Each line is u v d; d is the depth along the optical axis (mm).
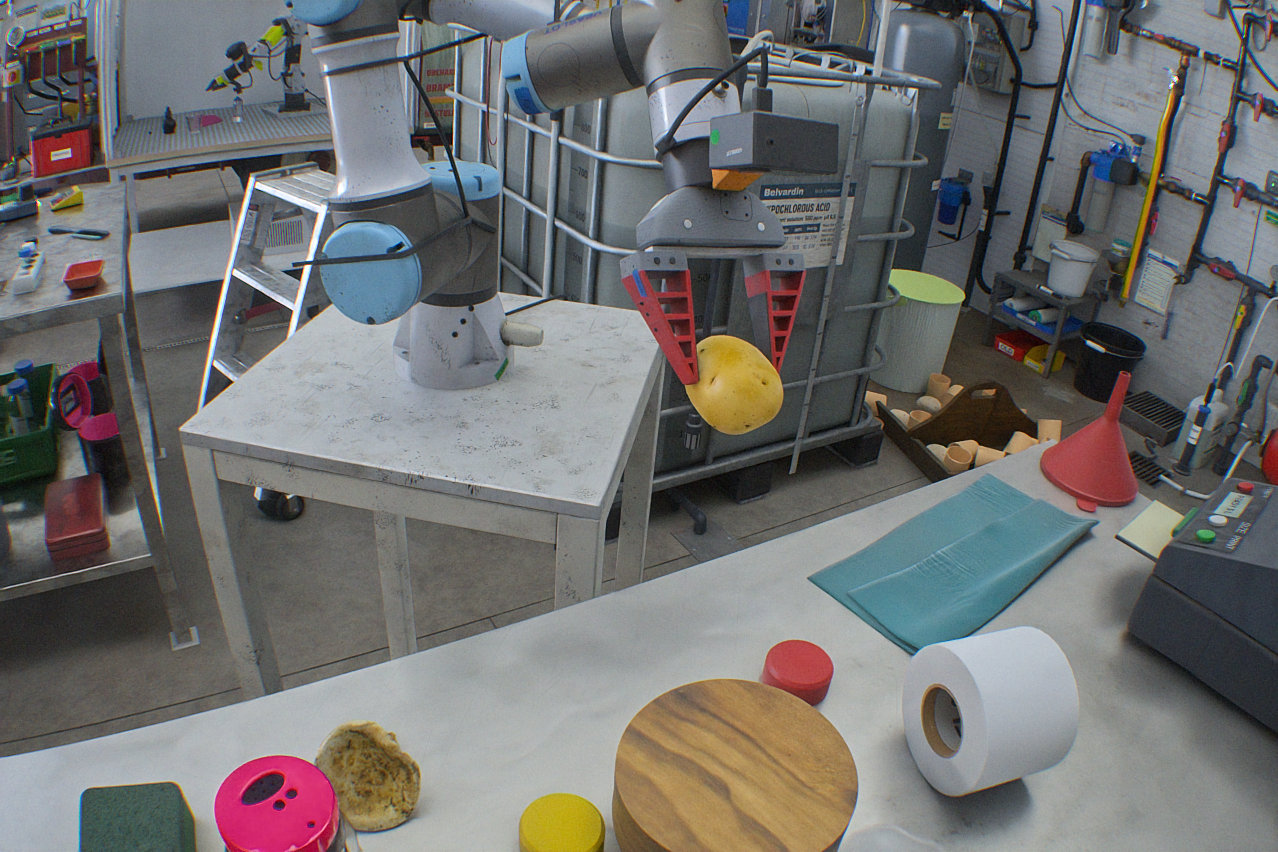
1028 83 3425
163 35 2977
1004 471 857
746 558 693
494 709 529
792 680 547
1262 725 541
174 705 1513
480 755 495
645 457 1130
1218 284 2860
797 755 433
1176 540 589
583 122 1828
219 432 732
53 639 1582
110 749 444
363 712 511
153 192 4689
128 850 357
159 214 4283
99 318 1277
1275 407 2731
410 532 2098
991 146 3717
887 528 748
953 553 718
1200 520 614
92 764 431
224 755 462
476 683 546
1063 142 3335
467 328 831
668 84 544
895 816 479
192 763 452
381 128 645
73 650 1570
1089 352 3169
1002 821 476
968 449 2566
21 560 1434
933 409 2911
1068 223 3329
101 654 1581
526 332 860
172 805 390
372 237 656
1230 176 2697
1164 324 3088
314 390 817
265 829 331
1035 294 3315
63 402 1661
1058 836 464
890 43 3097
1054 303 3244
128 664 1574
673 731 442
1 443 1582
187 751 458
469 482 708
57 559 1452
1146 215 2918
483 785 476
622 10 555
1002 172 3546
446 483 711
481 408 817
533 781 483
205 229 3348
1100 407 3176
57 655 1546
